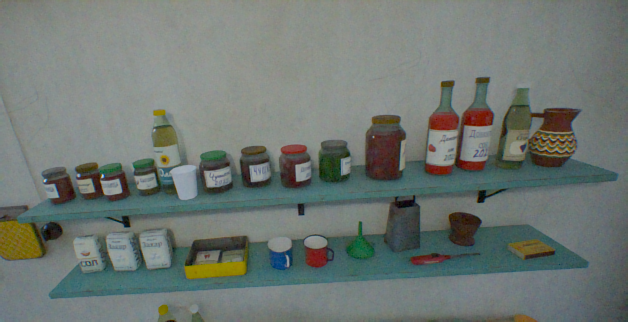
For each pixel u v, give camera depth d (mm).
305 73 970
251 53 952
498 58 942
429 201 1115
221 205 877
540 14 898
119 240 1038
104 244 1211
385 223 1151
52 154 1083
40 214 909
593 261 1189
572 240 1159
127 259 1056
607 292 1239
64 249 1224
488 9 896
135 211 890
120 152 1075
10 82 999
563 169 874
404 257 1015
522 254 952
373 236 1150
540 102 985
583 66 945
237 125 1033
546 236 1053
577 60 939
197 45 948
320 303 1291
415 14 905
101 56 965
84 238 1056
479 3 891
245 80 981
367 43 935
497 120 1008
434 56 944
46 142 1068
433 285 1246
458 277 1229
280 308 1305
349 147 1051
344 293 1270
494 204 1114
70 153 1081
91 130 1050
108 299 1308
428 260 965
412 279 1238
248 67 967
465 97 985
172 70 975
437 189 845
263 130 1037
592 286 1231
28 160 1093
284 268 1008
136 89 998
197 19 922
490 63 947
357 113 1010
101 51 960
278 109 1011
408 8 900
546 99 981
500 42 926
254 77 977
